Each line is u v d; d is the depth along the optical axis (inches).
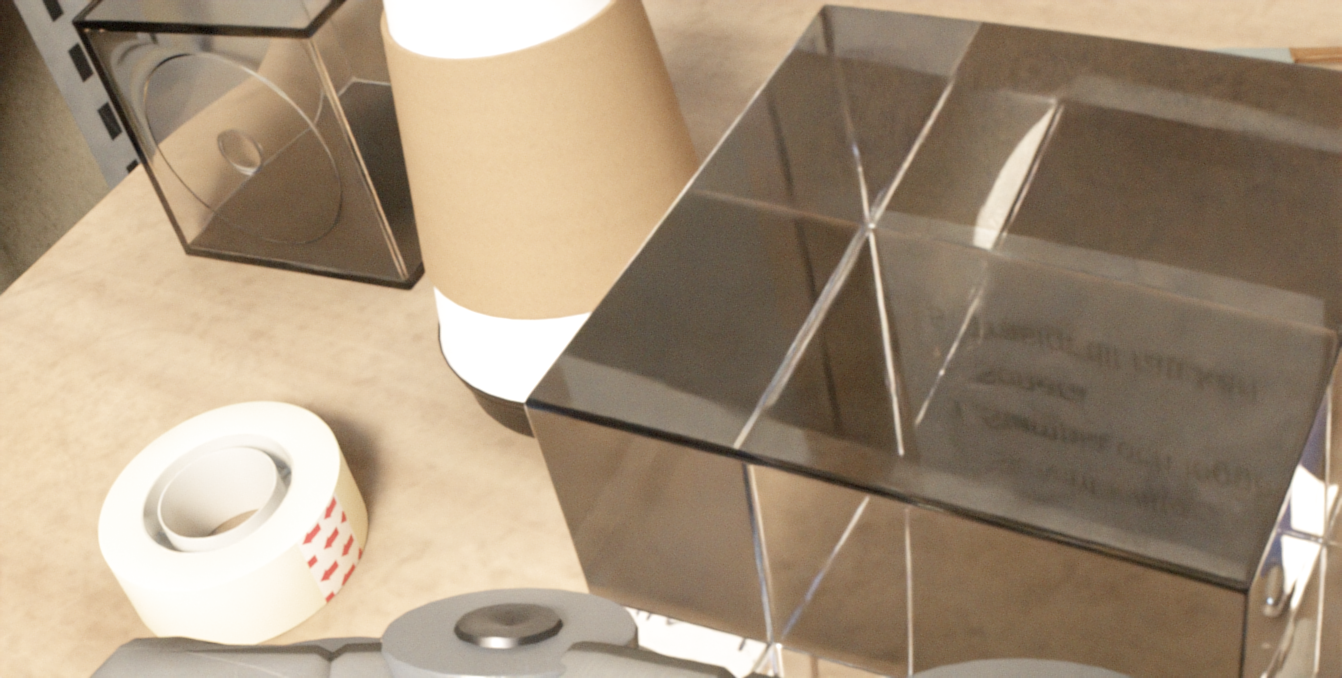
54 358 18.78
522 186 13.28
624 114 13.07
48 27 35.21
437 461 15.45
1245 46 15.06
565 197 13.28
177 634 14.94
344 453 15.99
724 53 18.05
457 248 14.01
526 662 4.15
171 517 15.44
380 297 17.36
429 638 4.37
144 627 15.43
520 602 4.54
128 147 37.51
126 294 19.09
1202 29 15.45
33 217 55.10
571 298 13.77
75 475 17.26
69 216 53.41
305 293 17.87
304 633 14.65
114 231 20.07
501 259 13.76
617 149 13.15
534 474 14.89
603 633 4.27
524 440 15.22
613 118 13.03
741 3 18.58
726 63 17.91
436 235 14.18
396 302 17.21
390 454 15.75
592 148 13.08
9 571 16.65
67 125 49.41
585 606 4.46
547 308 13.87
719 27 18.41
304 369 17.04
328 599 14.77
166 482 15.61
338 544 14.68
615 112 13.02
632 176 13.31
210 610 14.52
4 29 47.82
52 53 35.46
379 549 14.99
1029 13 16.61
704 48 18.24
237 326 17.92
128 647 4.59
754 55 17.83
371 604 14.59
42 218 54.73
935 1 17.32
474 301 14.23
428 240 14.39
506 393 14.69
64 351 18.79
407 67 13.24
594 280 13.67
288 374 17.08
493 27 12.60
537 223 13.43
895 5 17.53
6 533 17.05
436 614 4.53
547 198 13.29
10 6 46.71
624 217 13.43
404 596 14.51
